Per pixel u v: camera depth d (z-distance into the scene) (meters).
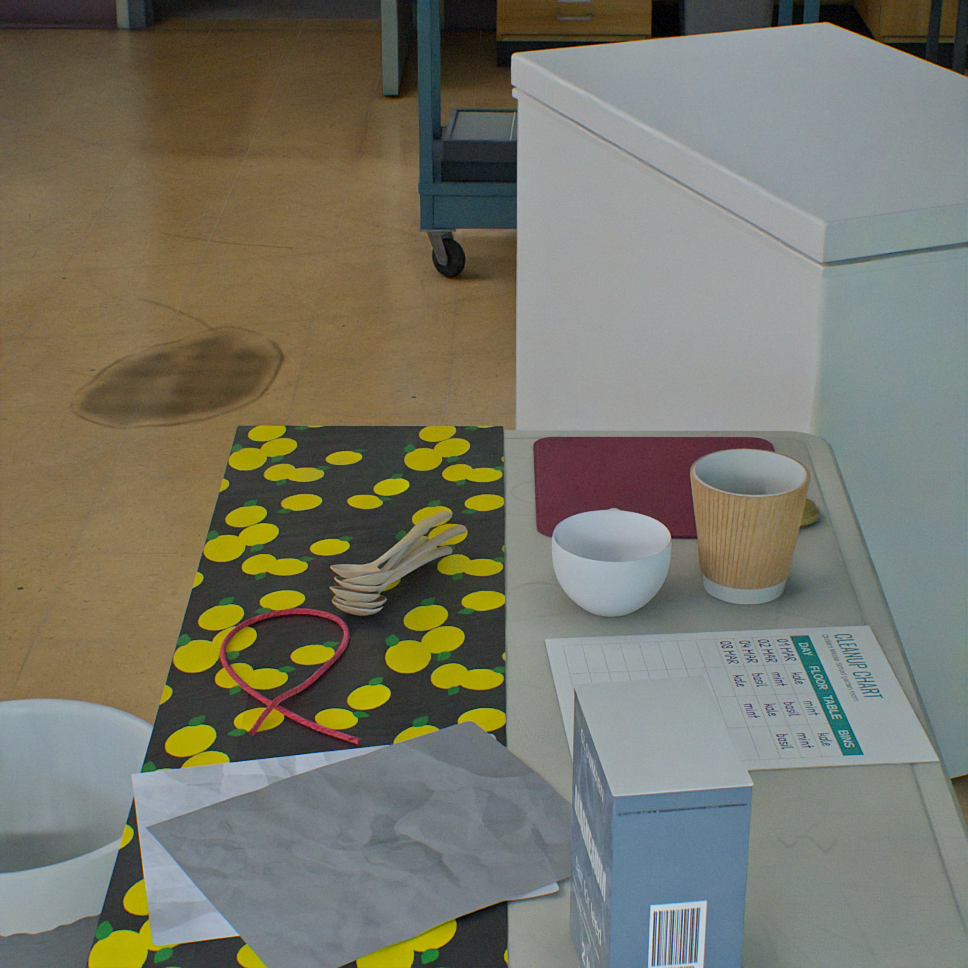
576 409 3.270
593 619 1.825
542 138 3.222
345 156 5.782
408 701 1.697
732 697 1.702
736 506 1.796
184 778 1.593
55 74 6.617
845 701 1.696
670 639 1.789
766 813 1.554
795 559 1.928
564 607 1.844
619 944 1.275
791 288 2.594
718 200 2.719
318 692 1.709
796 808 1.560
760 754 1.624
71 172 5.644
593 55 3.250
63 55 6.845
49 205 5.377
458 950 1.404
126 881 1.475
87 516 3.722
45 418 4.122
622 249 3.023
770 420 2.698
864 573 1.903
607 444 2.157
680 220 2.840
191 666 1.748
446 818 1.542
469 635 1.796
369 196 5.447
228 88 6.457
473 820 1.539
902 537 2.728
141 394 4.233
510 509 2.025
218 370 4.351
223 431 4.064
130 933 1.421
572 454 2.135
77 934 2.093
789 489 1.865
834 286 2.532
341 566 1.831
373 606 1.808
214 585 1.879
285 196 5.447
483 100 6.327
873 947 1.409
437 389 4.257
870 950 1.406
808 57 3.238
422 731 1.655
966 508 2.751
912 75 3.136
